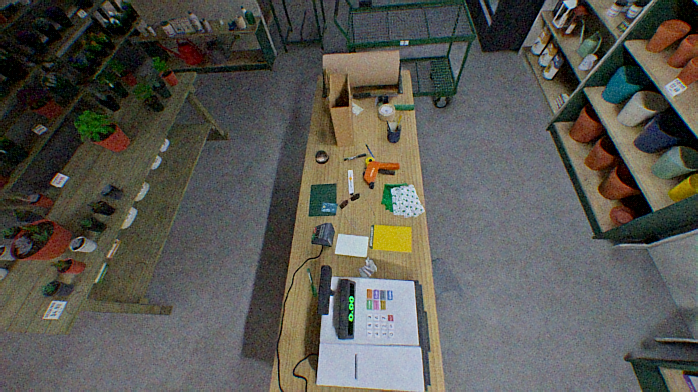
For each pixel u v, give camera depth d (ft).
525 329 5.743
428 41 6.882
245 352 6.053
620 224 6.235
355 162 4.683
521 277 6.262
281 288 6.682
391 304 3.005
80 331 6.649
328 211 4.230
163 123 6.575
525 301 6.007
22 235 4.908
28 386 6.150
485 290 6.198
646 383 4.983
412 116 5.088
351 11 7.891
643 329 5.536
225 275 6.991
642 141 5.546
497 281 6.268
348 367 2.689
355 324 2.847
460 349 5.678
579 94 6.956
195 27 9.701
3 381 6.255
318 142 4.997
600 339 5.524
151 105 6.527
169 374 5.985
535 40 9.547
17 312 4.549
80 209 5.508
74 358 6.351
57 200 5.689
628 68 6.117
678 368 4.374
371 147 4.814
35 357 6.449
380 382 2.602
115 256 6.549
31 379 6.217
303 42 11.264
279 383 3.163
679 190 4.942
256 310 6.480
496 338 5.712
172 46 11.420
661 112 5.531
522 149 8.016
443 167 7.975
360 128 5.067
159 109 6.726
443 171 7.906
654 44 5.284
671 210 4.873
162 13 10.191
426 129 8.766
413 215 4.042
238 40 11.061
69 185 5.867
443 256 6.678
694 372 4.583
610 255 6.305
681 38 5.509
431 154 8.252
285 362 3.282
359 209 4.220
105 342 6.461
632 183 6.351
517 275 6.292
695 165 5.019
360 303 2.949
